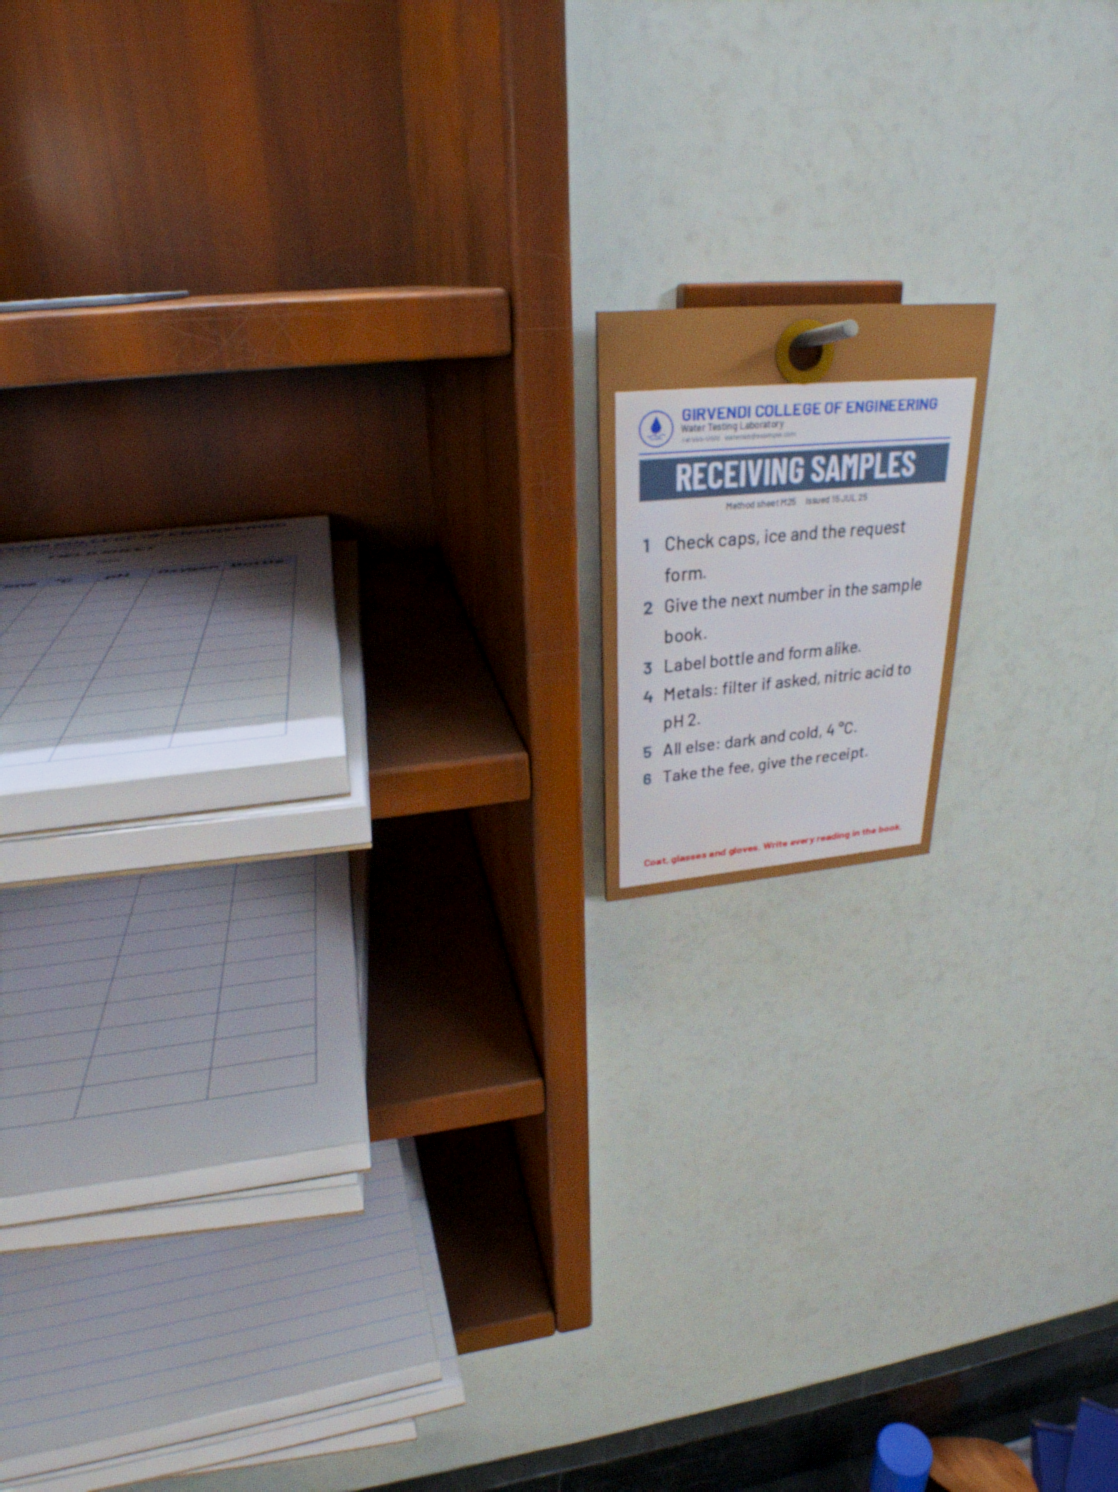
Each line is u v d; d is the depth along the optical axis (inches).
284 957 11.26
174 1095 9.36
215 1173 8.62
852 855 18.87
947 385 15.64
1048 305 16.33
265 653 9.25
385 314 7.19
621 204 14.39
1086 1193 26.71
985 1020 22.95
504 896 12.06
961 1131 24.41
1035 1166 25.68
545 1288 12.34
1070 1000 23.32
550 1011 10.09
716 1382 26.62
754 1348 26.33
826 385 15.25
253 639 9.62
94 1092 9.40
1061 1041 23.85
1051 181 15.49
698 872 18.26
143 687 8.57
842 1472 28.22
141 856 7.19
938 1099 23.72
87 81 12.23
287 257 13.57
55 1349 10.51
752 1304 25.49
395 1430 10.51
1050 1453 26.56
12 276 12.94
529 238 7.18
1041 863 21.33
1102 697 19.87
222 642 9.57
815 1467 28.25
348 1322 10.81
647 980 20.33
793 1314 26.06
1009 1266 27.34
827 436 15.57
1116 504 18.14
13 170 12.45
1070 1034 23.82
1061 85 14.91
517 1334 12.05
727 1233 24.09
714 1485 27.49
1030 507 17.79
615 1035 20.74
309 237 13.53
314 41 12.58
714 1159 22.91
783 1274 25.24
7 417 13.62
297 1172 8.80
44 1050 9.94
